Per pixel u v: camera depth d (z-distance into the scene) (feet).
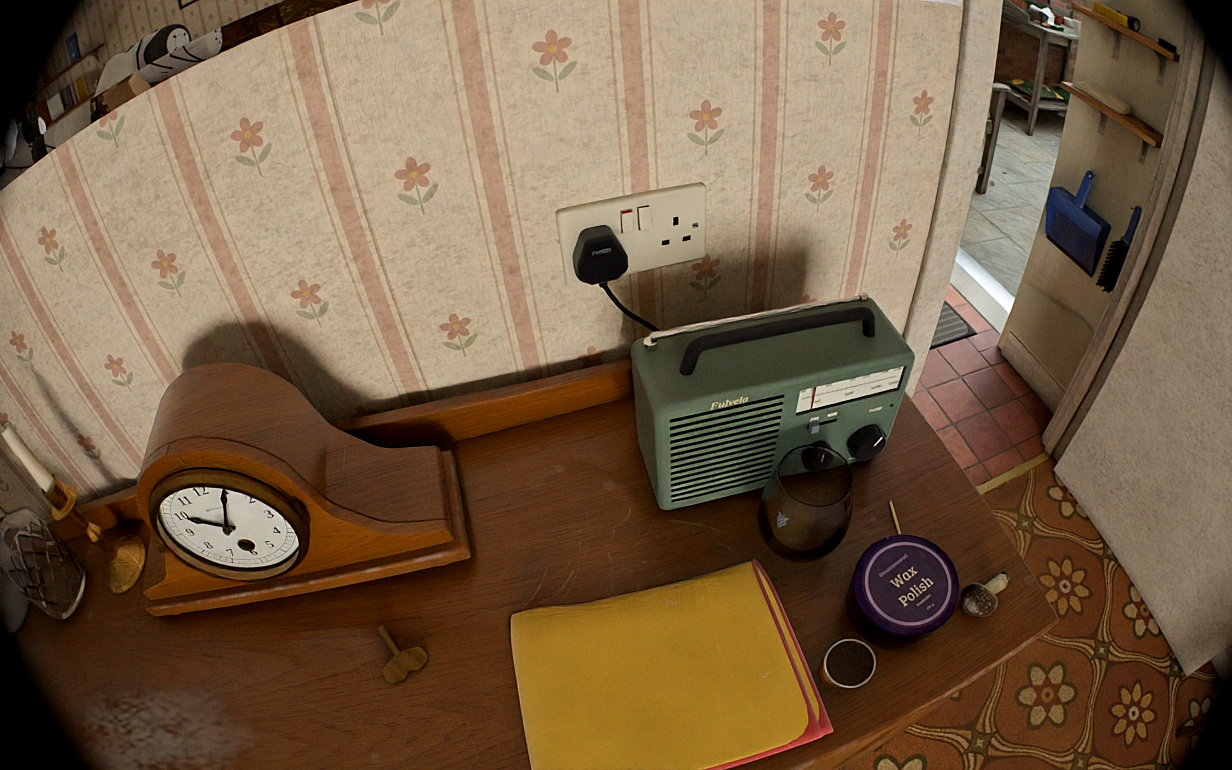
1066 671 3.575
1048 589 4.143
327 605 1.697
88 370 1.534
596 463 2.063
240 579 1.524
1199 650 2.966
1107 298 4.418
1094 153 4.037
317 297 1.744
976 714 3.530
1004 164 9.844
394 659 1.560
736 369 1.633
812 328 1.618
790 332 1.606
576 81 1.554
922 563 1.554
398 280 1.807
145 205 1.303
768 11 1.534
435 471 1.866
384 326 1.901
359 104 1.398
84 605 1.582
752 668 1.499
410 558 1.712
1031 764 3.104
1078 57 3.736
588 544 1.844
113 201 1.239
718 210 1.989
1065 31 9.652
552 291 2.019
